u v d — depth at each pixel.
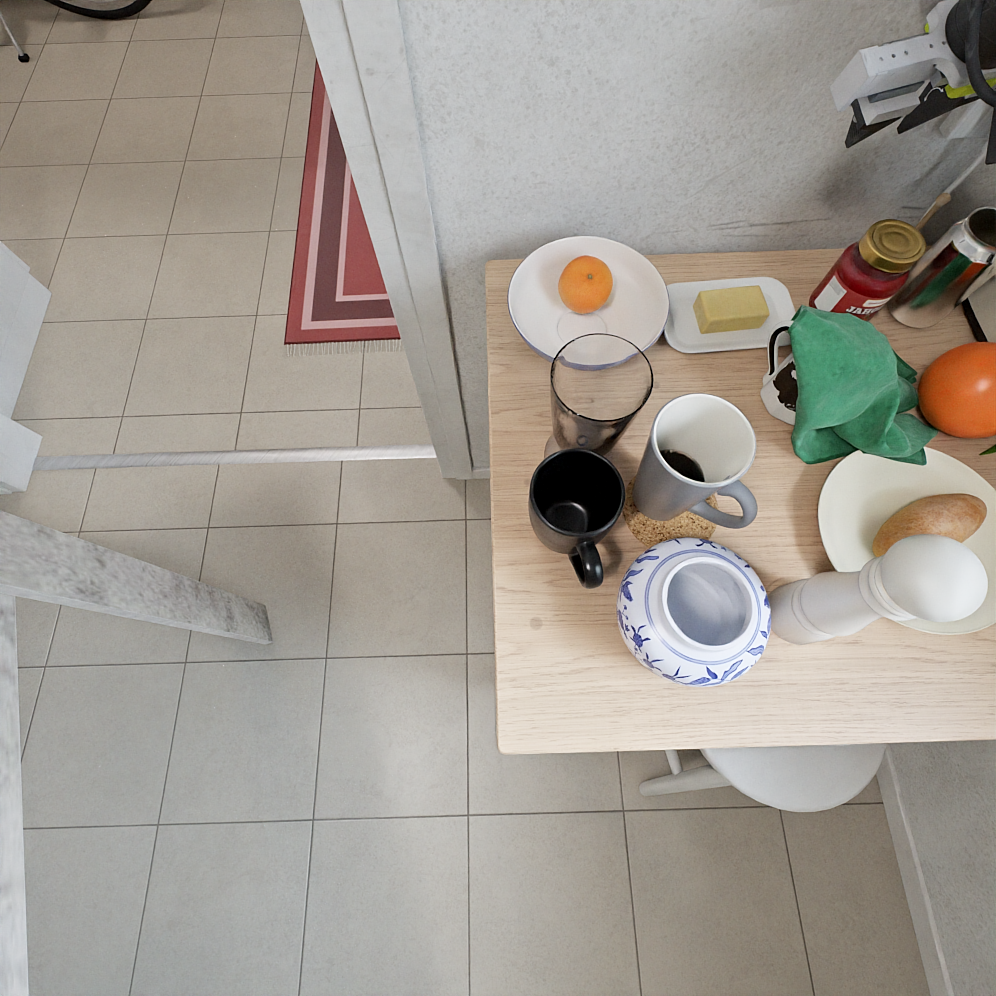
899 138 0.556
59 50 2.011
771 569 0.535
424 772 1.144
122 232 1.690
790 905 1.053
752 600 0.427
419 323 0.793
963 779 0.925
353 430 1.433
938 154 0.574
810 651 0.507
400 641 1.240
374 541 1.325
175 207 1.724
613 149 0.558
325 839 1.103
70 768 1.156
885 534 0.522
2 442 1.323
